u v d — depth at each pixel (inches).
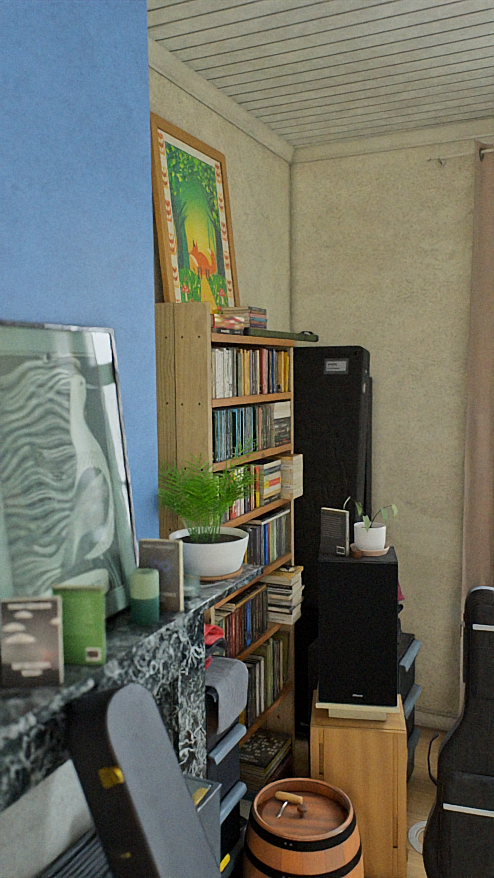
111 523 71.78
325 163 144.52
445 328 137.58
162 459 98.97
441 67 107.02
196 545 82.25
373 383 144.25
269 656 117.54
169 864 59.88
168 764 64.20
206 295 110.32
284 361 121.27
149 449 81.94
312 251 147.17
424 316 139.01
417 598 144.31
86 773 60.72
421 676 145.36
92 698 63.42
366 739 101.35
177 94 106.71
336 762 102.24
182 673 81.53
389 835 102.14
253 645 111.03
